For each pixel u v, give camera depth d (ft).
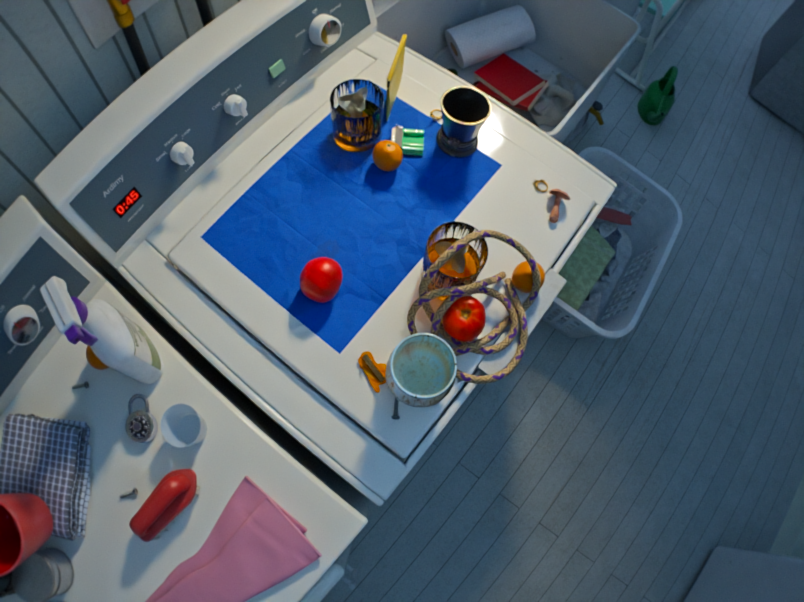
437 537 5.038
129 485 2.272
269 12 2.516
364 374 2.465
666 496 5.225
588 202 2.822
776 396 5.642
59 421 2.271
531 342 5.730
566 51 4.502
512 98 4.254
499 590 4.875
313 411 2.444
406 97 2.989
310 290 2.419
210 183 2.802
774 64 6.511
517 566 4.962
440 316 2.411
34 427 2.141
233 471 2.334
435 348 2.379
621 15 3.771
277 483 2.329
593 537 5.073
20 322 2.111
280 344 2.490
